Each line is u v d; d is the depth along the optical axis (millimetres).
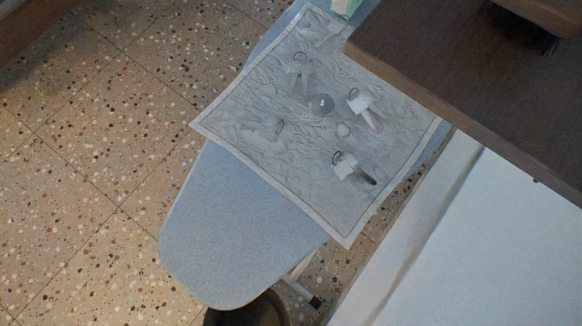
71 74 1811
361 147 785
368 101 816
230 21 1923
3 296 1479
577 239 275
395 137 793
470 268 432
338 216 736
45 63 1830
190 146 1695
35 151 1680
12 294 1481
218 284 693
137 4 1953
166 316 1461
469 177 762
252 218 734
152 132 1716
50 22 1641
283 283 1506
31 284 1494
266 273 700
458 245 532
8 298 1476
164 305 1474
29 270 1512
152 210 1597
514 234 382
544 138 266
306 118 805
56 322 1450
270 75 839
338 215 737
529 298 282
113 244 1549
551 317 245
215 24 1916
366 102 808
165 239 719
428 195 1139
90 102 1763
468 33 295
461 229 571
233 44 1878
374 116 809
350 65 850
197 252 711
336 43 864
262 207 741
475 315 345
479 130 272
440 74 282
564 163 260
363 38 292
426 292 527
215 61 1844
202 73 1821
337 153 780
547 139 266
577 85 280
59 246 1544
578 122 270
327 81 836
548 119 271
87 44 1868
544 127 269
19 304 1470
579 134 267
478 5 304
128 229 1570
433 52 289
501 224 432
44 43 1868
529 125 269
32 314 1458
